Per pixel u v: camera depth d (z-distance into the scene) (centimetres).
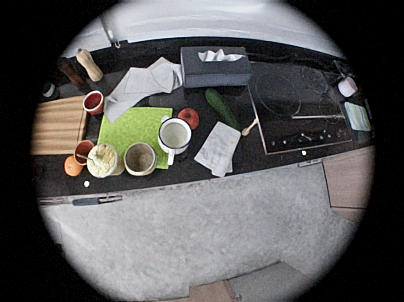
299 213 141.1
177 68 52.7
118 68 56.3
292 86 63.4
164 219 127.4
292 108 60.2
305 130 58.5
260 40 59.9
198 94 56.4
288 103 60.5
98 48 48.7
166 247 122.0
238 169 51.9
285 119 58.3
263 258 127.4
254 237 131.7
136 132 50.5
